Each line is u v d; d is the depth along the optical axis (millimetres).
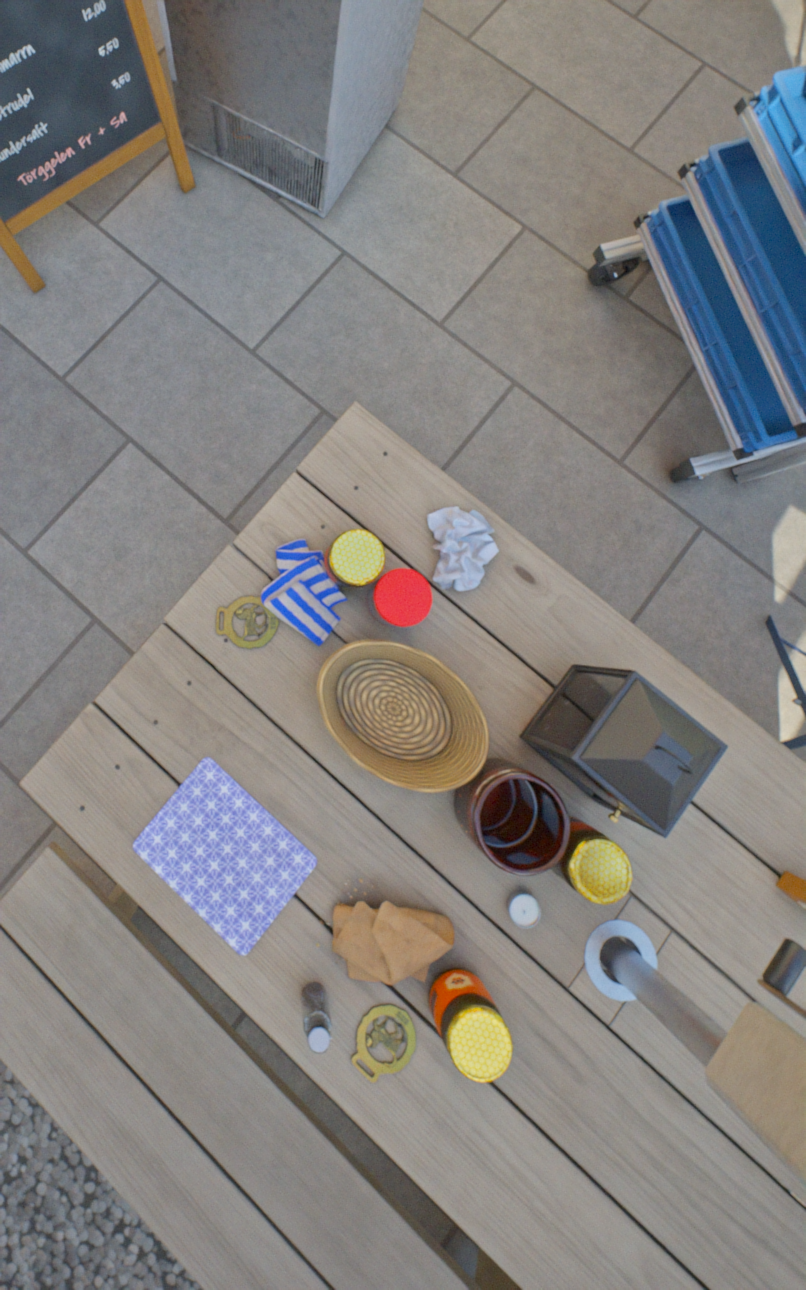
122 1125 1111
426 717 953
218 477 1803
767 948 894
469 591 996
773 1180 842
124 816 934
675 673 969
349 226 1959
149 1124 1111
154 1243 1447
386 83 1792
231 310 1906
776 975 691
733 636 1707
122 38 1534
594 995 883
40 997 1151
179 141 1830
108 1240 1449
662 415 1832
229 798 936
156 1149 1103
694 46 2083
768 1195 836
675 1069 865
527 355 1871
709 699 961
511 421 1831
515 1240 828
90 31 1480
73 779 944
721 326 1570
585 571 1744
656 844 922
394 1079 865
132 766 947
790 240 1412
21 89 1482
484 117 2034
